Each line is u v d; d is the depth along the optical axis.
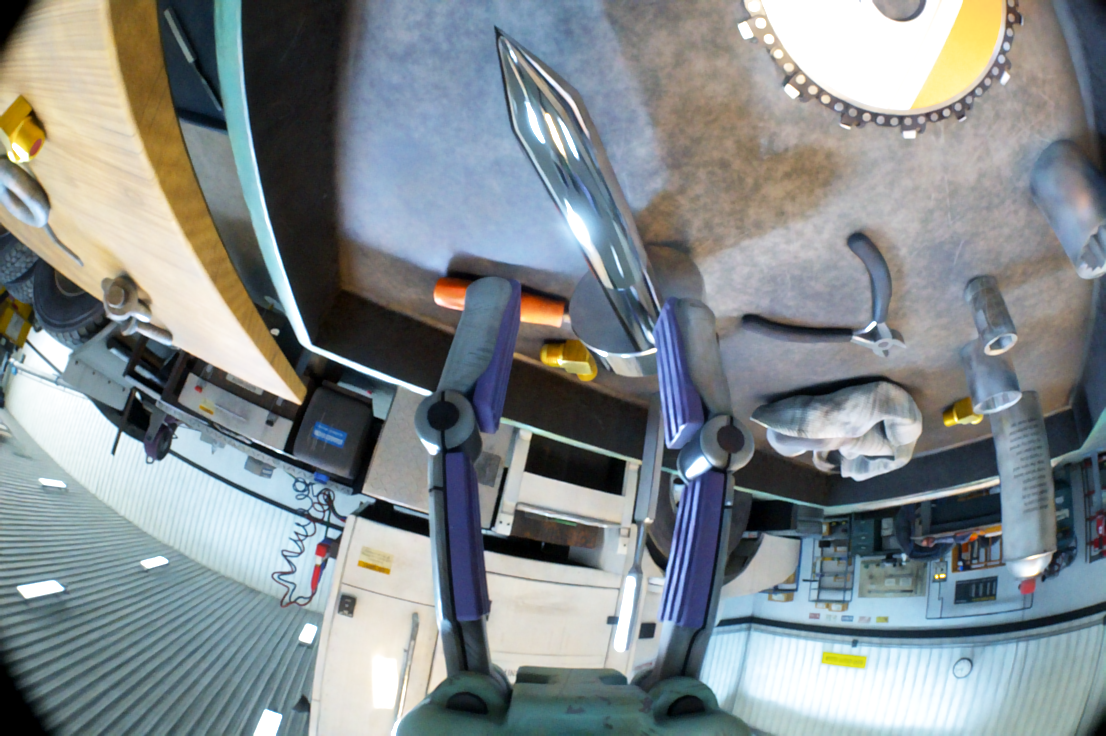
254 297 2.192
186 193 0.094
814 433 0.261
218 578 6.690
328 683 1.025
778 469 0.446
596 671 0.057
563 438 0.320
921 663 3.365
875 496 0.415
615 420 0.350
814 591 6.351
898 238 0.132
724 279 0.192
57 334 0.645
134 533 5.342
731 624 7.061
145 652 2.112
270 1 0.050
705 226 0.163
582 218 0.119
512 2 0.088
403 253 0.222
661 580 1.847
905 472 0.385
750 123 0.112
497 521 1.505
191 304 0.171
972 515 1.193
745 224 0.156
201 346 0.270
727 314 0.218
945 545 2.911
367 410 1.518
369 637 1.210
